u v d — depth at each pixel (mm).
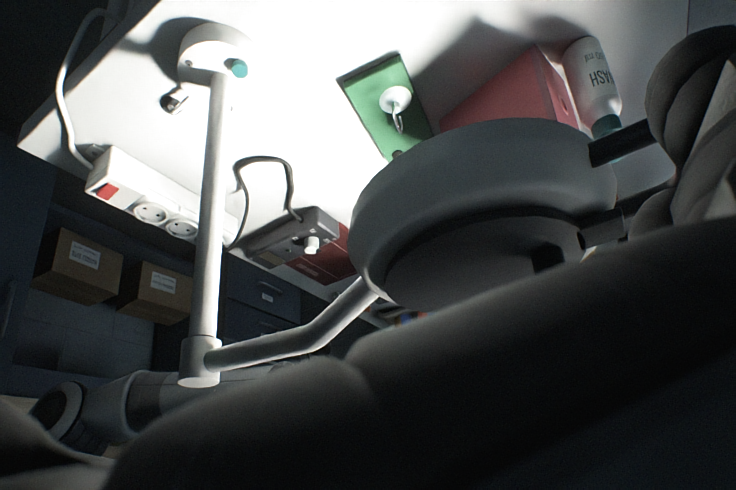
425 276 232
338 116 553
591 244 218
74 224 1829
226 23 434
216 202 396
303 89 512
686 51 56
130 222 2285
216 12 424
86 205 2131
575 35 482
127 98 500
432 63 497
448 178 185
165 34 438
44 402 607
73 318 2158
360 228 219
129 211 609
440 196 187
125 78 478
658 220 70
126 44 444
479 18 454
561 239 210
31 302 2019
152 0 419
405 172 193
